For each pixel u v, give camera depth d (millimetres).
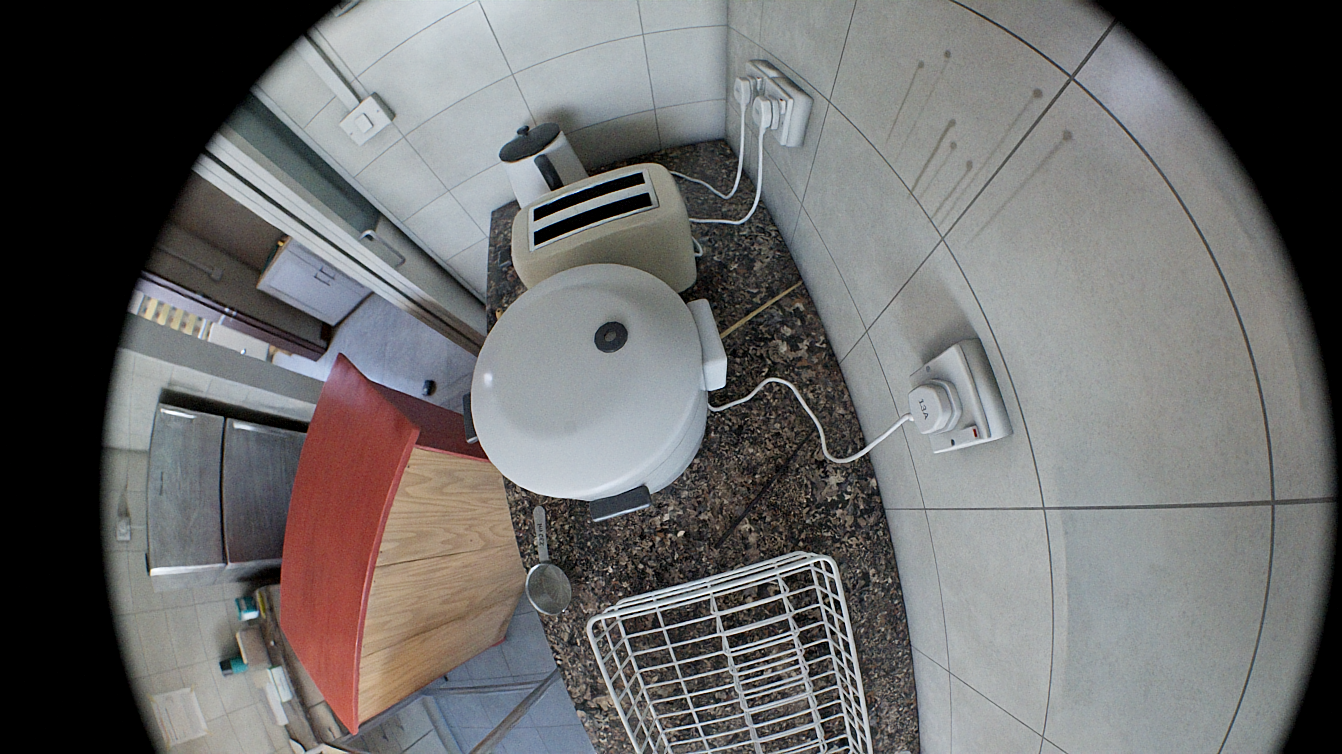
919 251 254
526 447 290
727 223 548
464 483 709
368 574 473
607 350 283
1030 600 234
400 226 437
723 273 543
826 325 531
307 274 859
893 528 513
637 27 220
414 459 518
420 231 492
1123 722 104
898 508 481
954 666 384
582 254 367
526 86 279
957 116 117
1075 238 99
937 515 381
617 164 557
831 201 350
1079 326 128
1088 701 149
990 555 291
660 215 352
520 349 287
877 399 454
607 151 526
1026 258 146
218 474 315
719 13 210
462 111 263
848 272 398
